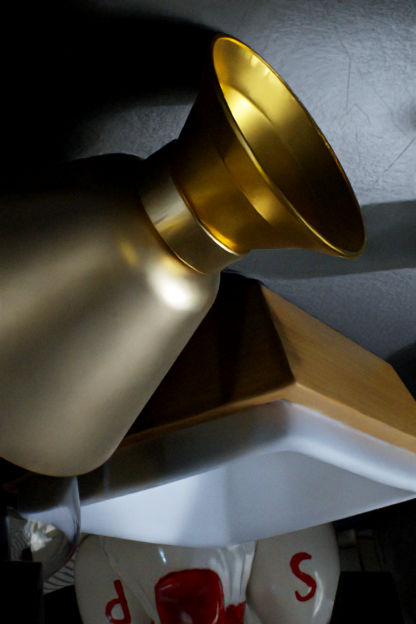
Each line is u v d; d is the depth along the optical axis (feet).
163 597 1.275
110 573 1.391
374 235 0.795
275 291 0.872
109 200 0.511
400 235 0.802
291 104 0.567
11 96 0.550
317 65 0.567
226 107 0.453
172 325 0.532
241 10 0.511
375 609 0.249
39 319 0.507
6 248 0.512
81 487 0.828
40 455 0.540
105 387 0.534
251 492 1.114
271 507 1.107
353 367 0.925
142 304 0.514
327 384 0.805
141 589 1.324
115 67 0.541
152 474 0.796
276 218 0.471
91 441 0.558
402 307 0.958
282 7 0.514
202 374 0.792
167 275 0.514
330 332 0.935
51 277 0.506
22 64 0.525
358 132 0.643
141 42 0.524
